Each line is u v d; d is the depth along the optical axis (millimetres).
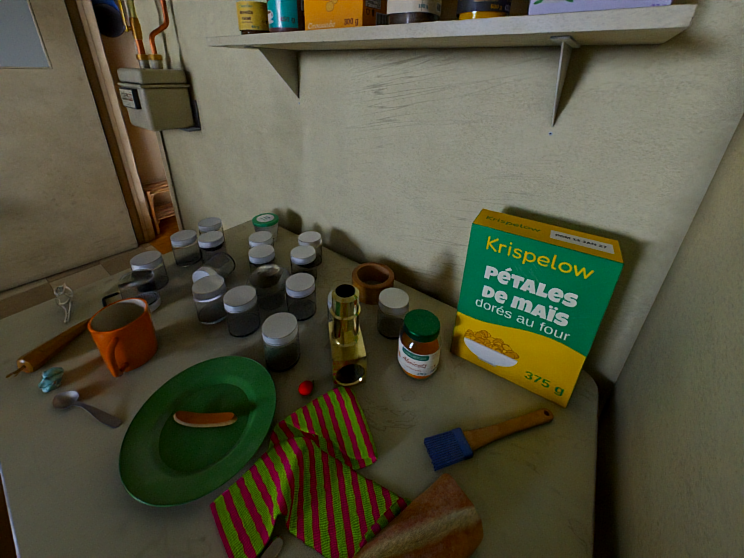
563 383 474
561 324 447
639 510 333
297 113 835
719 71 371
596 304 413
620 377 527
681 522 259
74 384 502
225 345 579
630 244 474
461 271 670
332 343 514
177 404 471
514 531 354
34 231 1788
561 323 447
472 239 482
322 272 794
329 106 759
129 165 2091
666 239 446
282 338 502
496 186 571
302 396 493
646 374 422
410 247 736
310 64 756
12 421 448
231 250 878
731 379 250
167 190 2386
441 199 648
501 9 397
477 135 564
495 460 418
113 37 2040
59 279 1874
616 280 392
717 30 362
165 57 1187
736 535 201
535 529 356
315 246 789
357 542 340
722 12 356
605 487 447
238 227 1004
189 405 471
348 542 340
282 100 856
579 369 453
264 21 676
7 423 445
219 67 991
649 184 440
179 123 1124
